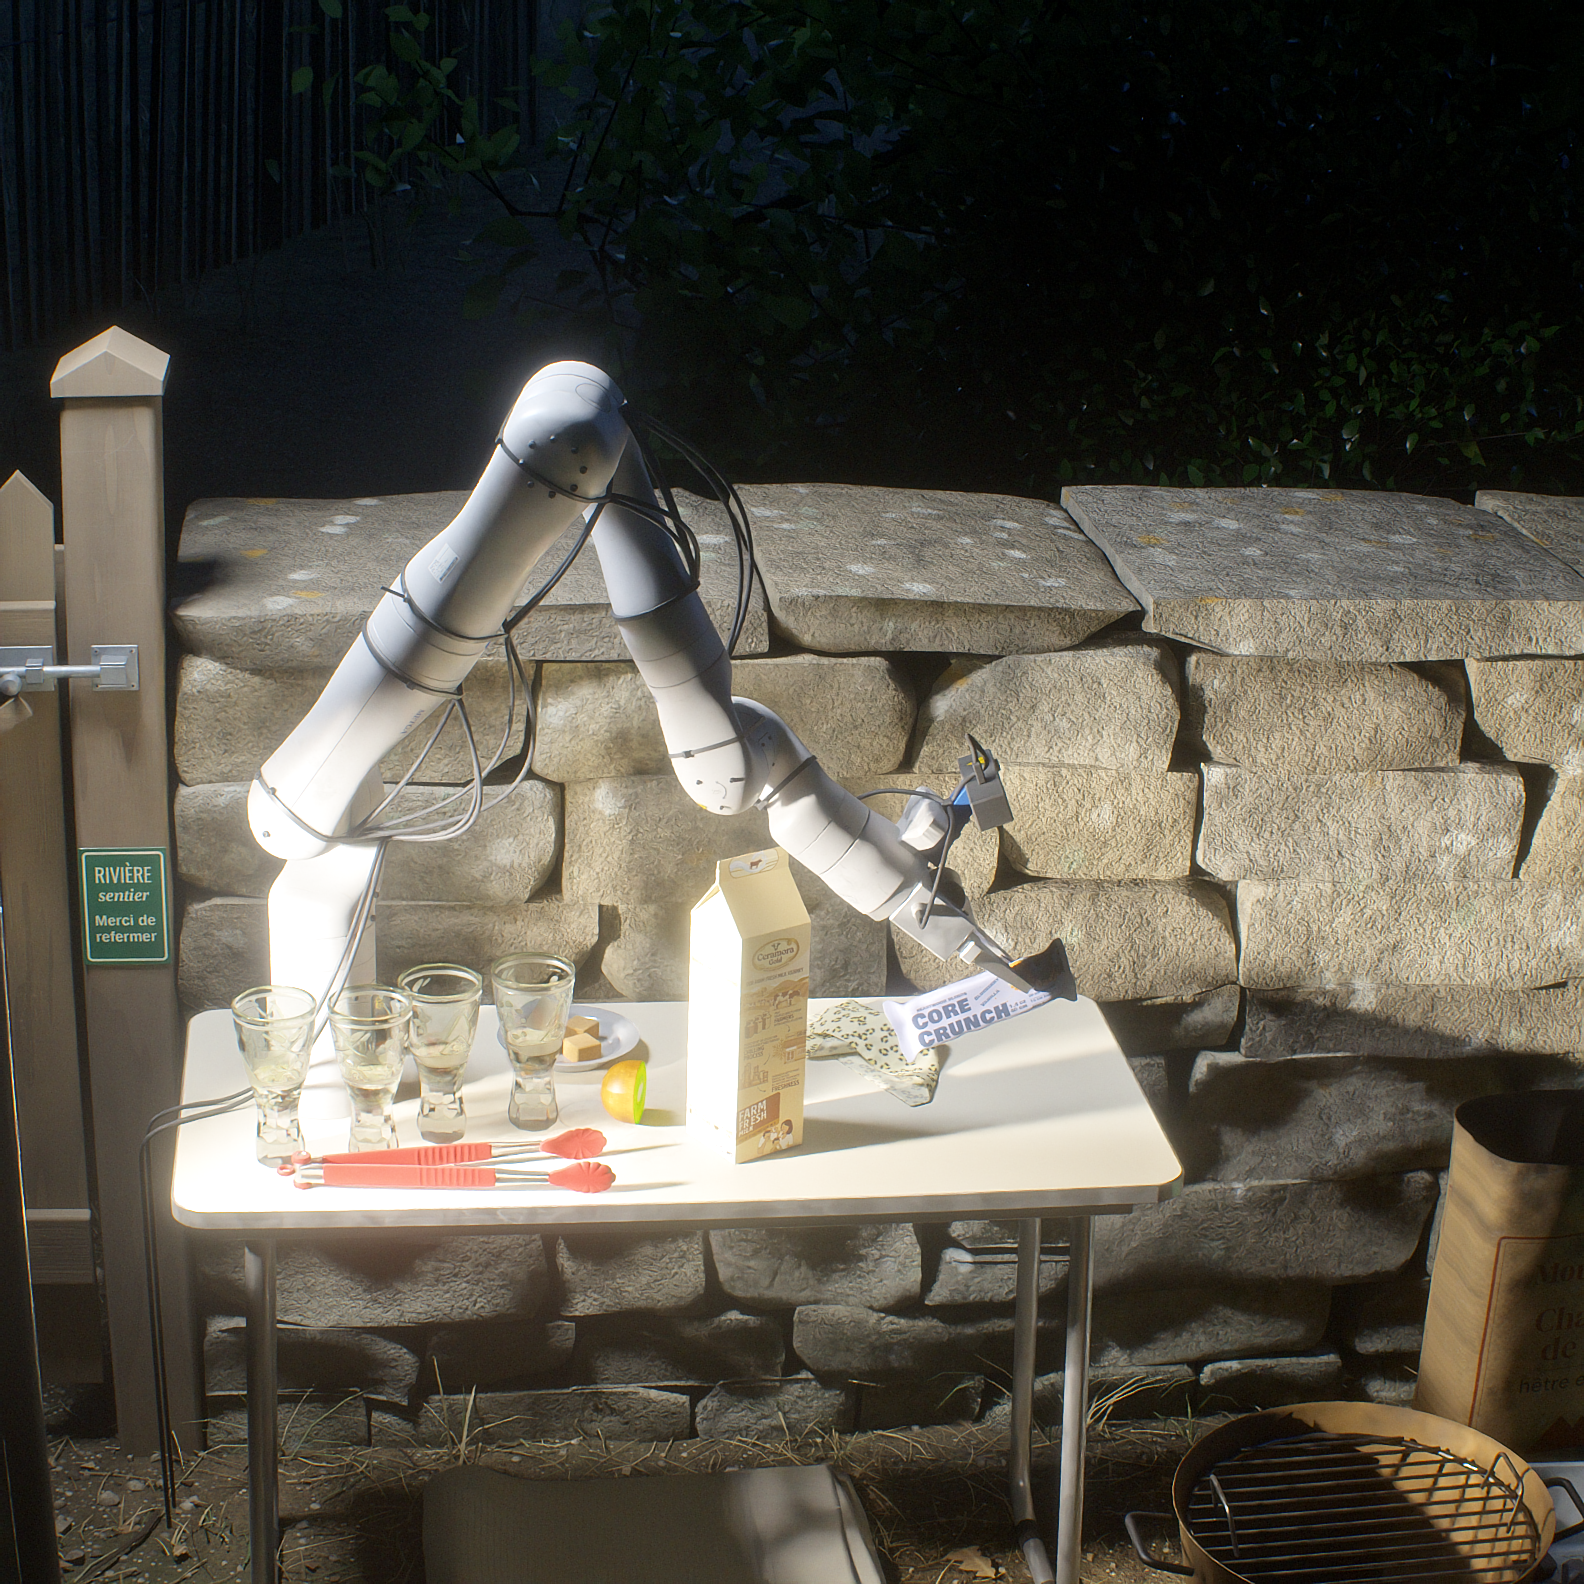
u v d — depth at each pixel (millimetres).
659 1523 3053
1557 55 4491
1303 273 4047
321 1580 2962
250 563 3009
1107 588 3044
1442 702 3064
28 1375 1555
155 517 2815
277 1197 2556
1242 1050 3180
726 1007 2612
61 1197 3064
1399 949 3160
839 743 2987
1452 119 4068
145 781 2900
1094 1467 3214
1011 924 3082
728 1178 2625
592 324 5657
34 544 2829
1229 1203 3222
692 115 6158
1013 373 4216
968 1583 3009
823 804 2558
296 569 2995
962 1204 2619
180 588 2945
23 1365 1552
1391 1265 3284
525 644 2924
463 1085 2771
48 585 2844
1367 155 4176
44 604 2834
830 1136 2706
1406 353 3837
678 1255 3164
